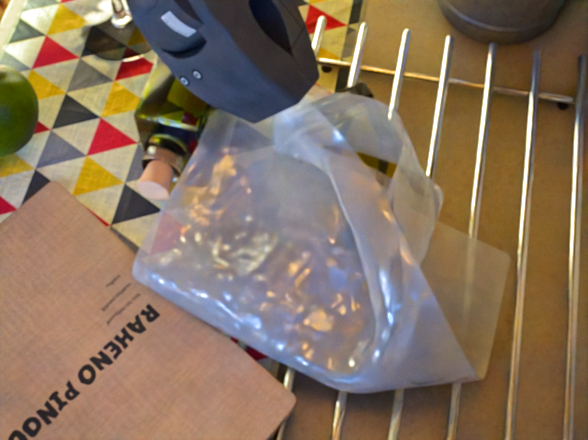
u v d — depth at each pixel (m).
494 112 0.745
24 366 0.626
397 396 0.596
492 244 0.679
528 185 0.683
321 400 0.616
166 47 0.565
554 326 0.643
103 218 0.694
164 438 0.590
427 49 0.782
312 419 0.609
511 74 0.766
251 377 0.596
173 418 0.596
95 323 0.643
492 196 0.701
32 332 0.640
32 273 0.665
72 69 0.774
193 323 0.635
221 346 0.617
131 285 0.659
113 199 0.703
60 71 0.773
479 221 0.670
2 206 0.701
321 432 0.604
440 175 0.712
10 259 0.671
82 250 0.675
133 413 0.605
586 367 0.626
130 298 0.653
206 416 0.590
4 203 0.703
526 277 0.664
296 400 0.578
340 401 0.595
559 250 0.675
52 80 0.768
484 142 0.705
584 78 0.738
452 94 0.755
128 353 0.629
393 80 0.764
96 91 0.761
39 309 0.649
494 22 0.755
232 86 0.561
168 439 0.589
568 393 0.596
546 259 0.671
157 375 0.617
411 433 0.603
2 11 1.539
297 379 0.624
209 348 0.619
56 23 0.803
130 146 0.730
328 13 0.805
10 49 0.787
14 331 0.641
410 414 0.610
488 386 0.620
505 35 0.770
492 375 0.624
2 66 0.693
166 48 0.567
